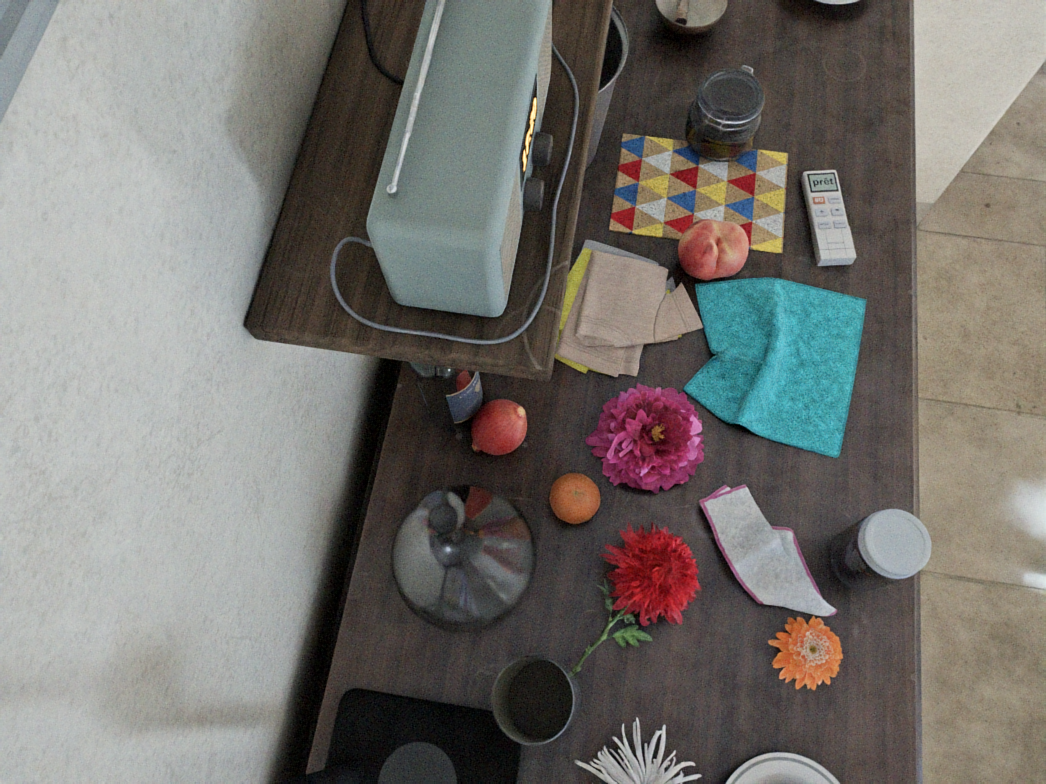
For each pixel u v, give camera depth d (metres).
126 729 0.602
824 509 1.042
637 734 0.925
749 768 0.921
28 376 0.443
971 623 1.906
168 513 0.618
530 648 0.985
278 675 0.923
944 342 2.165
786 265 1.170
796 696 0.962
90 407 0.502
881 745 0.941
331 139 0.765
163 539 0.616
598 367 1.108
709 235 1.099
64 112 0.442
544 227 0.728
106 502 0.534
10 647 0.460
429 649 0.986
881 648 0.980
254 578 0.809
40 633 0.485
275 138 0.712
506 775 0.919
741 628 0.990
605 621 0.995
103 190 0.485
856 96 1.277
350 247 0.723
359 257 0.719
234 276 0.671
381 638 0.992
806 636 0.965
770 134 1.253
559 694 0.954
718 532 1.020
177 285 0.584
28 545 0.463
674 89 1.287
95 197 0.478
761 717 0.954
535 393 1.104
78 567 0.514
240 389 0.714
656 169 1.229
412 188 0.591
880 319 1.137
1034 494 2.014
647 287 1.137
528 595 1.008
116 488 0.544
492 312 0.673
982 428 2.078
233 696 0.799
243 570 0.779
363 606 1.006
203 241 0.612
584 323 1.111
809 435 1.073
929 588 1.936
